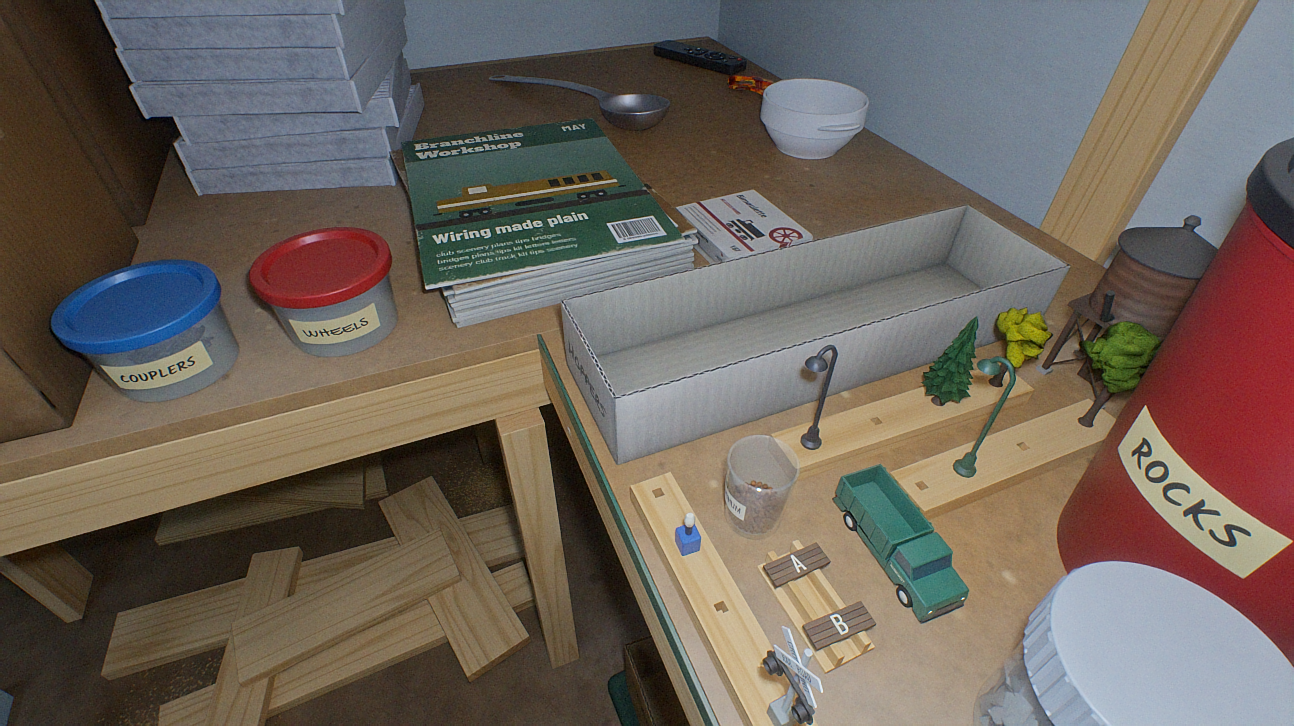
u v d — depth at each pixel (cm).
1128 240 39.1
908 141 77.6
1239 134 47.3
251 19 56.0
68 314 41.1
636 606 90.3
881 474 36.5
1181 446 26.0
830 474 39.3
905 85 75.8
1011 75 62.9
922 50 72.2
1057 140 60.3
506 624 84.3
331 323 44.7
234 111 60.3
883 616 32.5
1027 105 62.2
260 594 87.2
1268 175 22.5
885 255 52.8
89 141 55.4
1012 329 39.7
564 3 99.7
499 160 62.3
